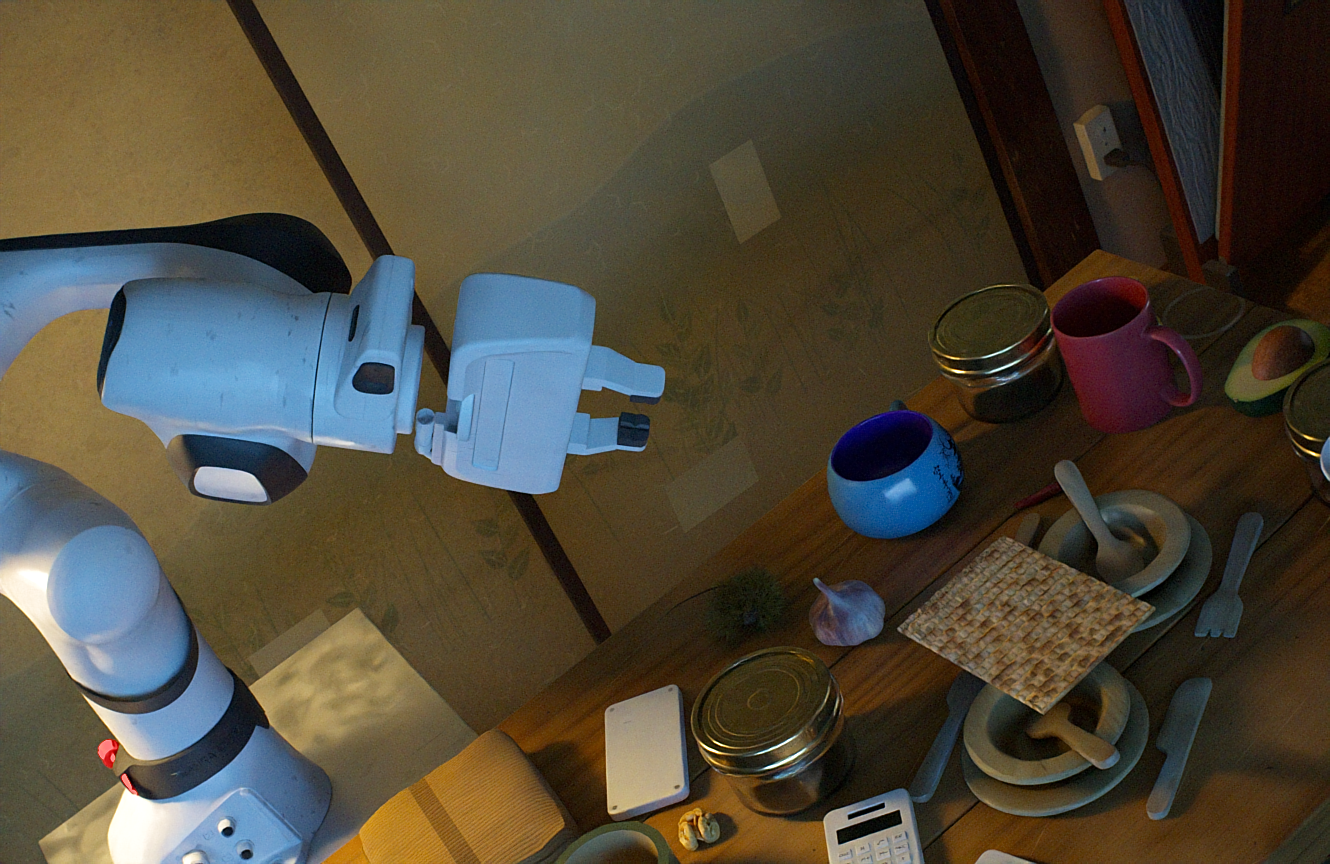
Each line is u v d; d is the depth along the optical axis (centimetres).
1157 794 121.7
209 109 213.1
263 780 160.6
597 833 133.8
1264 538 136.6
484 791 143.8
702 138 244.0
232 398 107.4
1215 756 122.9
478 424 113.2
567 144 234.3
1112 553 138.1
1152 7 248.4
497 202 231.9
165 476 224.2
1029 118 268.0
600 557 256.0
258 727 162.3
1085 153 275.9
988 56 260.8
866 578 151.5
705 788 140.5
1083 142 274.5
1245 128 245.5
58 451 216.2
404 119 222.2
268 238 117.9
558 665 262.3
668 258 247.0
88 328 213.7
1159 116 255.4
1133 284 150.9
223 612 233.6
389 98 220.4
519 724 154.7
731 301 254.1
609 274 243.2
